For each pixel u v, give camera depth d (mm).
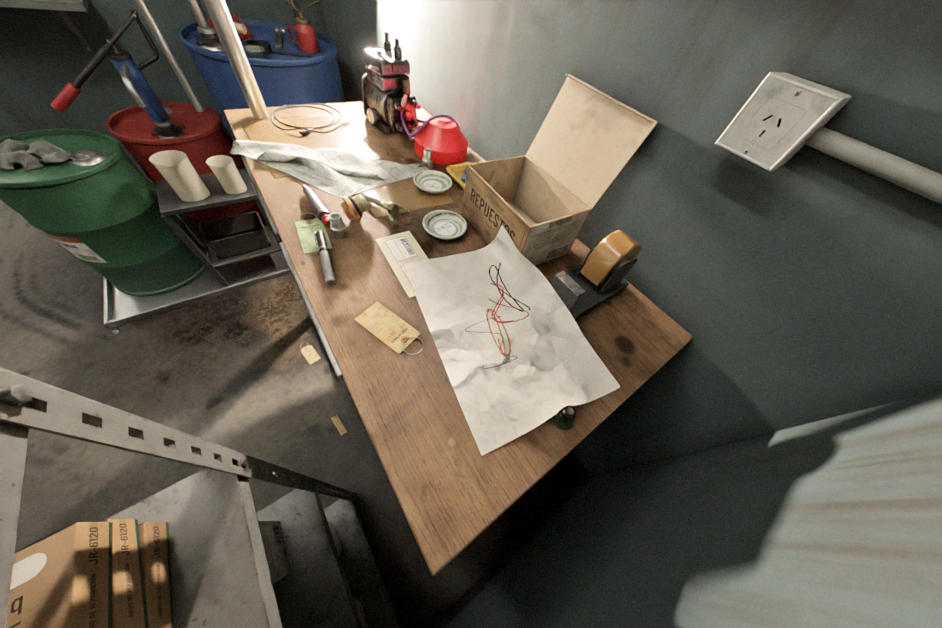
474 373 436
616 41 472
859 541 264
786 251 404
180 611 294
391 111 789
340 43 1399
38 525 870
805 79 335
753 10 346
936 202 298
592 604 445
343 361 416
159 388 1141
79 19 1091
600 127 522
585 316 540
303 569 550
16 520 151
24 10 1021
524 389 432
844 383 409
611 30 472
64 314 1258
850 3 294
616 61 483
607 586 458
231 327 1339
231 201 1205
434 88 924
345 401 1219
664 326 556
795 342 435
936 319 326
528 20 580
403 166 752
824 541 285
